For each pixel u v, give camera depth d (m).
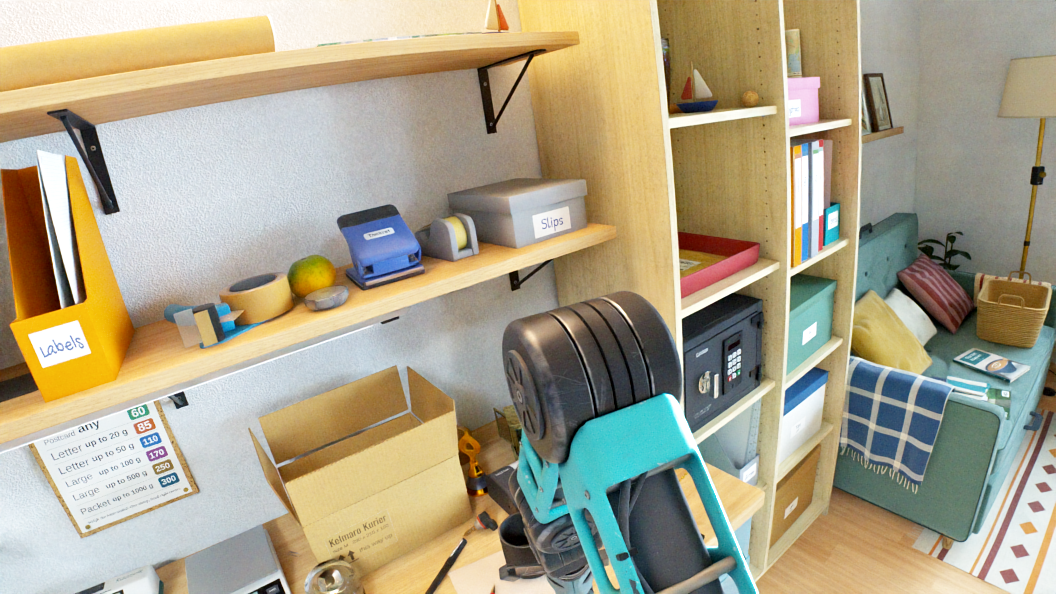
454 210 1.076
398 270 0.849
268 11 0.841
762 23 1.077
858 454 1.685
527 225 0.929
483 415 1.280
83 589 0.756
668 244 0.961
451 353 1.196
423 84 1.034
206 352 0.647
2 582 0.743
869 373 1.608
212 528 0.950
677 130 1.381
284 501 0.755
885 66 2.281
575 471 0.305
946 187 2.637
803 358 1.479
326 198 0.972
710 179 1.342
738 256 1.184
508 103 1.153
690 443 0.306
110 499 0.826
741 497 0.887
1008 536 1.498
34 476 0.756
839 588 1.496
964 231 2.618
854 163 1.390
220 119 0.837
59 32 0.673
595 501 0.288
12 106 0.490
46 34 0.664
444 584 0.804
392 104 1.007
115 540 0.846
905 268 2.256
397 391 1.053
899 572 1.493
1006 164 2.349
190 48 0.608
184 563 0.892
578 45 0.989
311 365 1.016
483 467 1.101
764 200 1.225
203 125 0.823
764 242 1.260
